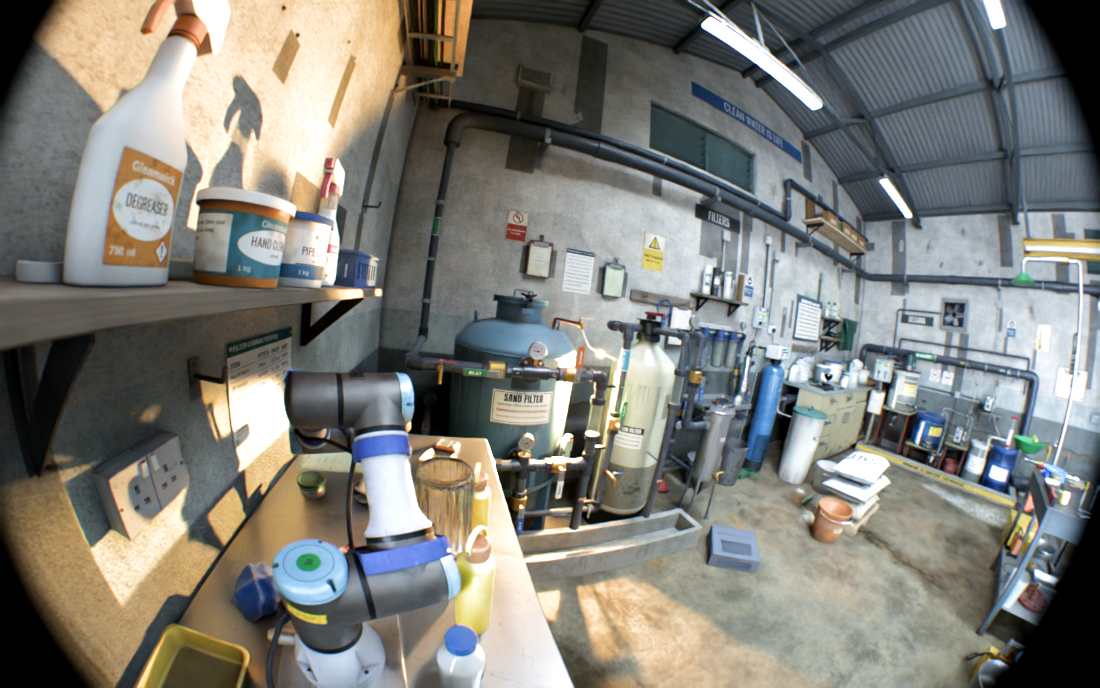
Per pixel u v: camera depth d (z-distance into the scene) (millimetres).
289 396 320
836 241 3230
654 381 1723
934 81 1120
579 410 2407
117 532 126
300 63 461
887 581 885
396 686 234
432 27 976
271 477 590
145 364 233
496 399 1479
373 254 1567
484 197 2073
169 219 149
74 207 62
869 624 671
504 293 2173
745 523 1830
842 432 2795
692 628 1004
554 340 1591
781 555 1422
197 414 346
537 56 2052
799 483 2320
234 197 225
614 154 2087
